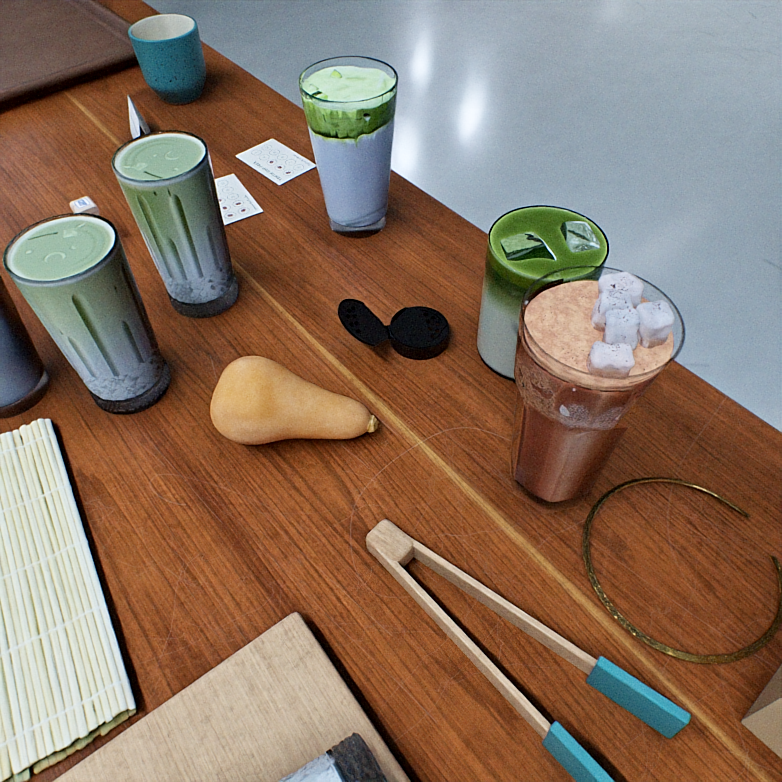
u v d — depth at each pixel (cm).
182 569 43.1
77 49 94.6
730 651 39.2
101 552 44.0
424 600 39.4
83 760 34.5
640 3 334.5
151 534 44.8
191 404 52.1
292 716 35.6
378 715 37.2
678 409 51.0
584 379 32.8
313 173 73.3
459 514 45.4
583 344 34.4
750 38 305.6
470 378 53.4
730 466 47.6
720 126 254.8
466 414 51.0
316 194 70.6
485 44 306.0
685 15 323.8
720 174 233.4
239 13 334.4
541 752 35.9
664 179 231.9
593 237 45.8
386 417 51.0
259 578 42.6
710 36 307.7
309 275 62.0
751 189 227.1
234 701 36.2
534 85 279.0
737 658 38.7
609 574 42.4
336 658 39.3
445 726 36.8
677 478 47.0
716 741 36.1
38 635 39.6
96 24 100.3
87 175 73.8
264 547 44.0
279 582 42.4
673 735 35.4
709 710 37.1
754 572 42.4
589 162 239.8
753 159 239.3
